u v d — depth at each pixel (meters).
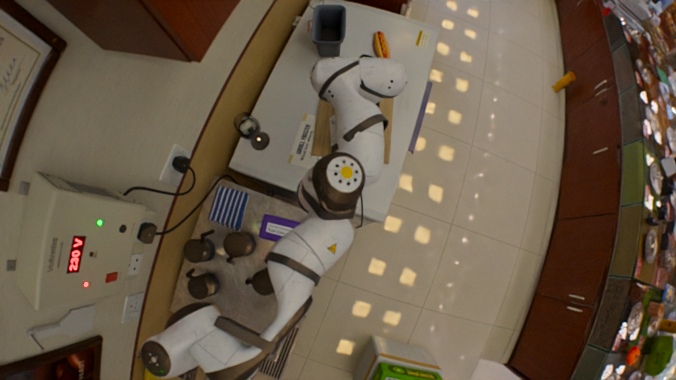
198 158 0.919
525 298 1.675
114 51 0.426
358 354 1.684
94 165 0.483
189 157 0.850
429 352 1.659
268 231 0.969
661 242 0.813
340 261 1.798
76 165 0.431
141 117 0.587
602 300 0.983
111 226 0.467
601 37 1.342
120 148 0.550
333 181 0.506
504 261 1.735
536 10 2.094
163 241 0.847
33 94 0.271
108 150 0.513
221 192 1.019
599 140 1.365
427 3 2.117
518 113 1.910
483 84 1.961
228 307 0.962
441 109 1.938
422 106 1.102
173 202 0.848
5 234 0.271
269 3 0.940
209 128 0.921
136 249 0.599
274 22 1.050
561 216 1.642
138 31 0.299
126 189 0.611
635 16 1.144
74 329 0.463
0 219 0.258
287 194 1.352
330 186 0.505
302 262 0.500
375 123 0.621
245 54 0.952
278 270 0.493
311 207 0.560
